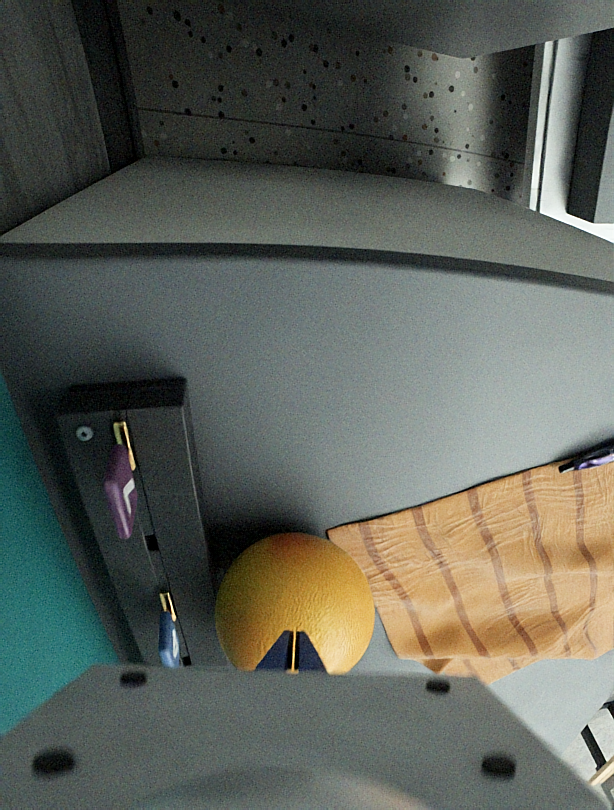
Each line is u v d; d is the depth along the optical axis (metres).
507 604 0.465
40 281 0.193
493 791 0.077
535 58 0.710
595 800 0.076
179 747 0.082
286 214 0.366
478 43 0.580
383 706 0.111
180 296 0.216
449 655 0.467
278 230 0.312
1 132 0.292
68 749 0.076
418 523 0.365
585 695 0.692
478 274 0.246
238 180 0.526
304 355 0.255
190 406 0.258
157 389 0.233
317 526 0.344
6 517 0.213
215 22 0.662
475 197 0.711
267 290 0.226
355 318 0.248
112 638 0.367
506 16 0.450
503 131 0.861
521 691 0.621
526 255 0.363
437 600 0.427
